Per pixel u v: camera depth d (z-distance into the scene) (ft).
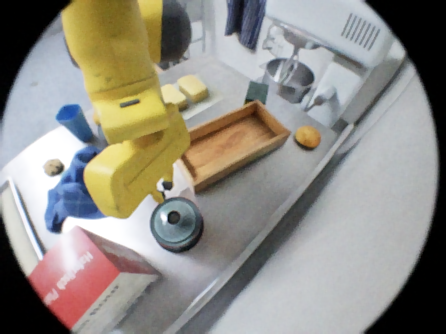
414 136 0.522
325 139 1.883
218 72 2.370
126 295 0.811
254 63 4.960
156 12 0.782
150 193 0.964
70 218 1.366
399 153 0.564
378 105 2.240
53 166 1.510
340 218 0.657
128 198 0.762
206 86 2.023
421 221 0.256
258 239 1.177
